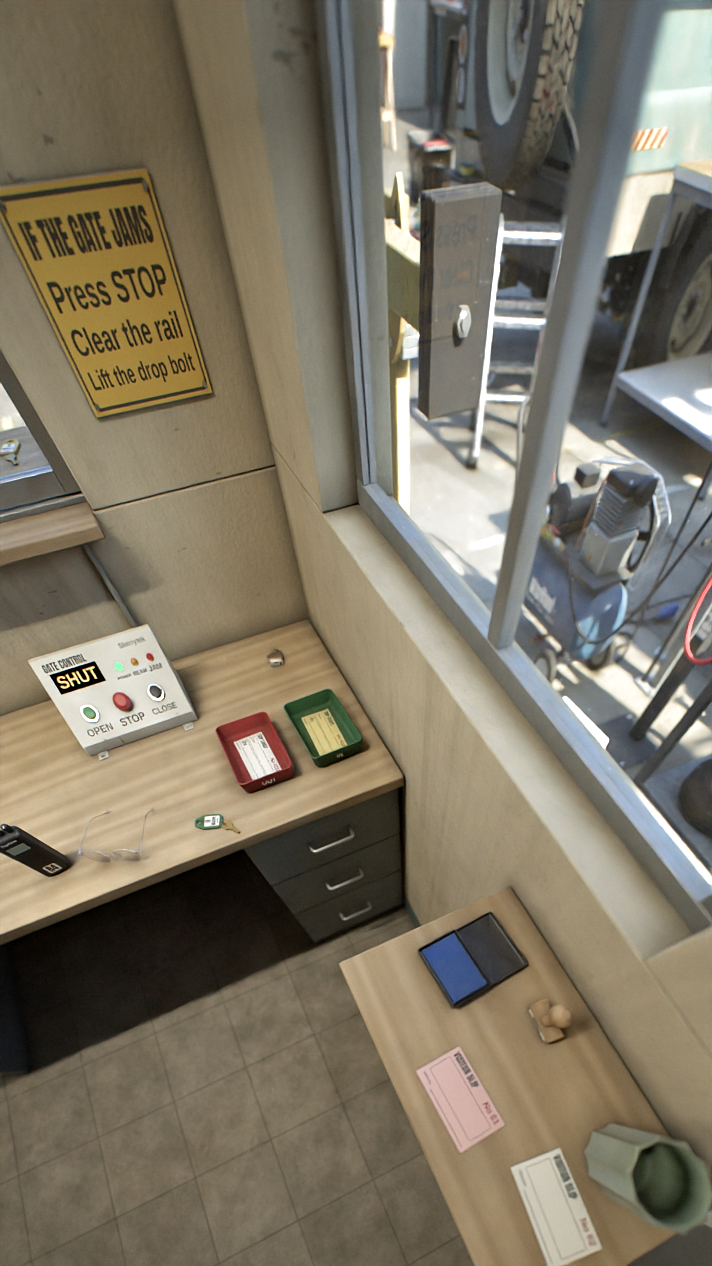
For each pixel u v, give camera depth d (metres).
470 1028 0.515
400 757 0.803
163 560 0.776
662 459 2.641
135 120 0.441
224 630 0.926
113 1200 1.230
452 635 0.538
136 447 0.643
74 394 0.577
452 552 2.298
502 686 0.504
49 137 0.431
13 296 0.497
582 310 0.266
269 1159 1.268
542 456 0.330
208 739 0.852
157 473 0.677
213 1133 1.292
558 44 1.714
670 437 2.736
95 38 0.401
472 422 2.708
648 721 1.720
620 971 0.429
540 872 0.493
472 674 0.514
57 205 0.461
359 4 0.336
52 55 0.399
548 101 1.831
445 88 4.021
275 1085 1.340
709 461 2.636
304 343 0.480
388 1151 1.276
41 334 0.527
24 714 0.875
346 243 0.420
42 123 0.423
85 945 1.501
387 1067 0.500
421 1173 1.256
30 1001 1.431
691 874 0.385
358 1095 1.331
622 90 0.202
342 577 0.668
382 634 0.619
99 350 0.553
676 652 1.769
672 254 2.277
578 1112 0.483
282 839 0.852
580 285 0.256
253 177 0.408
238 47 0.344
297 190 0.396
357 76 0.361
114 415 0.607
